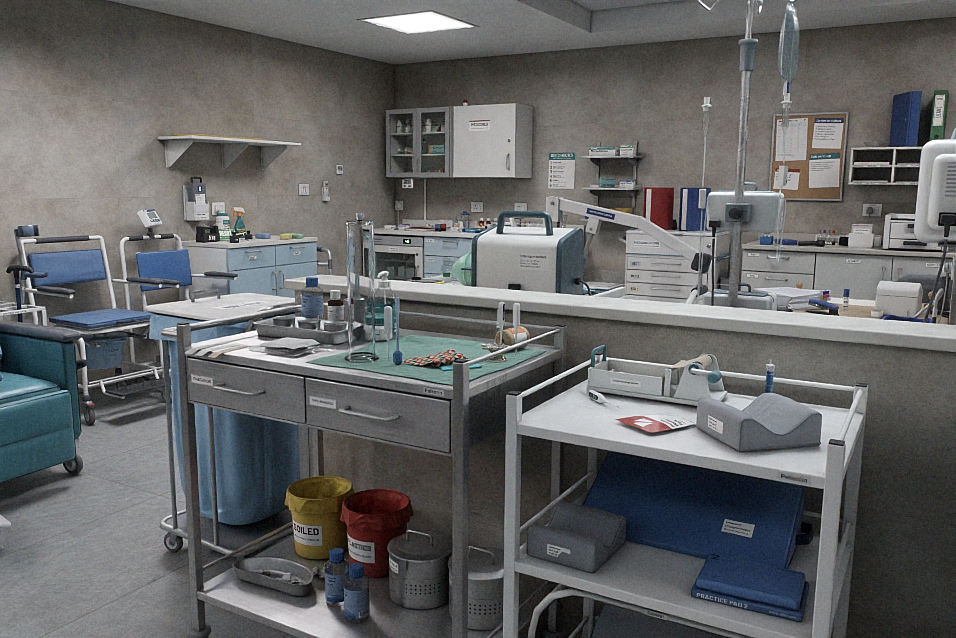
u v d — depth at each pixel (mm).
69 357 3474
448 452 1591
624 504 1755
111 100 4980
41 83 4589
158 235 5191
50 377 3515
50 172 4681
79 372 4952
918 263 5035
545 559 1589
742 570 1484
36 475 3569
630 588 1487
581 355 2045
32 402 3241
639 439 1452
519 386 1820
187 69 5452
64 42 4686
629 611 1917
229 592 2046
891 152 5484
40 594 2539
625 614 1913
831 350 1741
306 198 6579
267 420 2650
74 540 2923
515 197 6993
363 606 1902
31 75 4536
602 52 6425
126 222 5146
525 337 1930
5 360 3664
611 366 1863
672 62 6157
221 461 2605
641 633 1862
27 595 2532
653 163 6337
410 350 1920
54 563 2746
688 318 1861
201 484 2662
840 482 1259
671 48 6146
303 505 2179
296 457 2771
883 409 1705
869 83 5504
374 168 7326
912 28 5333
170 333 1970
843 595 1697
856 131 5583
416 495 2378
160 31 5242
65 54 4698
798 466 1317
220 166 5772
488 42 6256
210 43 5600
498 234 2480
